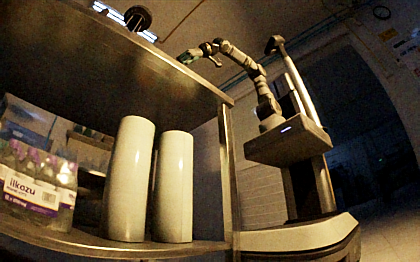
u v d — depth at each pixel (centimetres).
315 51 189.9
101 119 83.5
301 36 214.5
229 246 46.1
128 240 38.3
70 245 20.8
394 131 447.6
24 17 30.3
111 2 194.0
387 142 464.0
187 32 250.5
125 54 51.8
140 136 55.0
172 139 64.3
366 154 525.5
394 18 102.7
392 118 458.5
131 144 52.1
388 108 405.0
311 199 65.7
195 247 38.6
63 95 65.7
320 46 185.1
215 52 70.6
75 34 42.2
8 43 35.2
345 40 163.3
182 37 257.9
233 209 52.7
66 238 23.5
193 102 74.4
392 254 27.7
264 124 73.8
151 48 52.5
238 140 238.3
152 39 253.8
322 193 62.5
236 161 224.1
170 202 52.3
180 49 277.7
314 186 66.7
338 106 409.2
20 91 58.6
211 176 250.0
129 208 42.8
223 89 294.3
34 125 188.1
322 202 61.0
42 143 189.2
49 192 29.1
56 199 29.7
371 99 373.9
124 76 60.0
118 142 52.4
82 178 202.1
